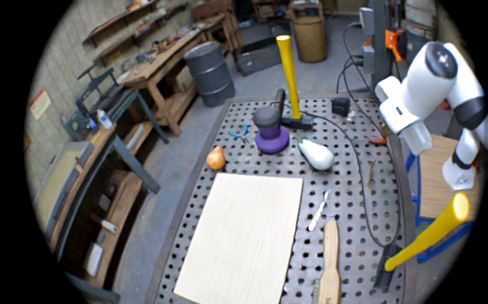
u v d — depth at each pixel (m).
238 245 0.562
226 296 0.454
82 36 1.479
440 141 0.754
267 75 2.991
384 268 0.376
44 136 1.189
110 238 1.374
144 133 2.140
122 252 1.493
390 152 0.659
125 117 2.246
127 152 1.572
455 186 0.569
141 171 1.729
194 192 0.755
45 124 1.197
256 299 0.436
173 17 3.075
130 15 2.141
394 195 0.555
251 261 0.519
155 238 1.568
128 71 2.174
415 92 0.274
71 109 1.534
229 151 0.860
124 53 2.208
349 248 0.493
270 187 0.678
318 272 0.470
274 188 0.672
